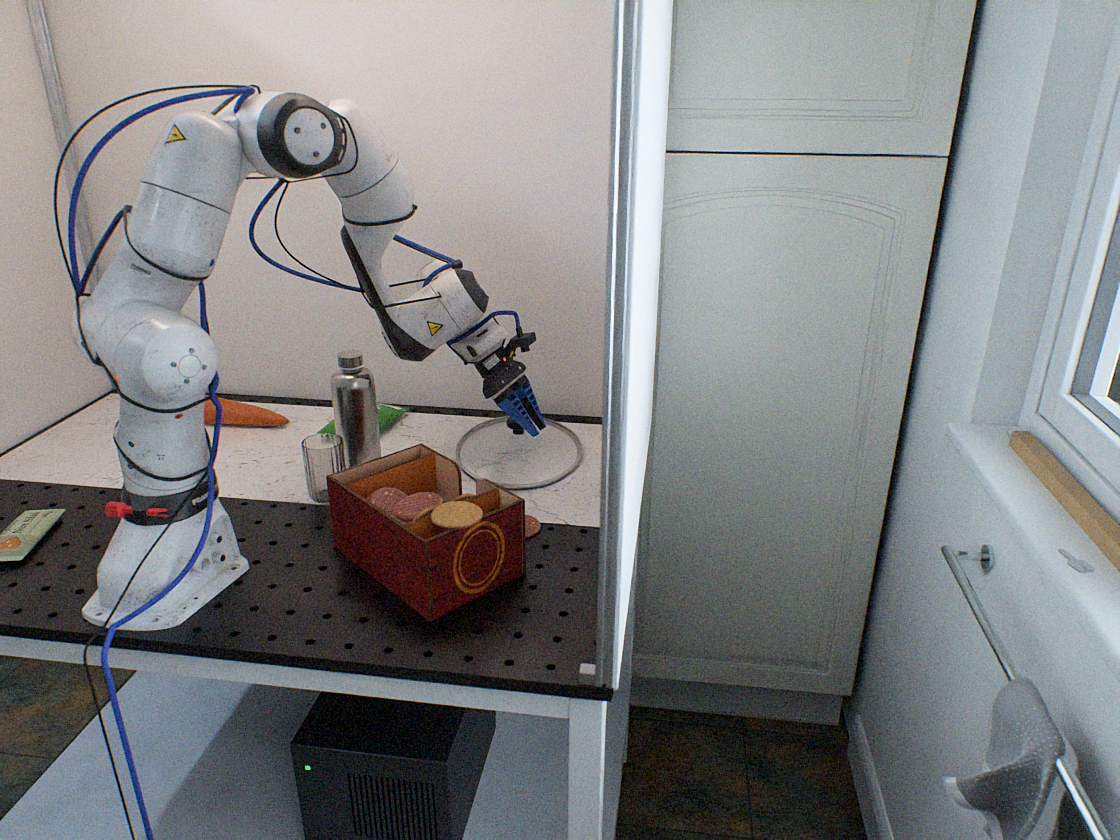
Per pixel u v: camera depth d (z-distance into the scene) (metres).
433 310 1.361
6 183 1.524
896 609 1.769
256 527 1.310
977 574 1.338
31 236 1.590
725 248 1.646
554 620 1.096
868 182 1.564
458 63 1.489
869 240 1.604
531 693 1.012
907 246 1.599
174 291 1.102
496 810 1.616
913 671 1.632
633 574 1.792
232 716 1.844
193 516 1.134
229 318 1.755
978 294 1.403
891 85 1.495
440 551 1.068
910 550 1.695
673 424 1.807
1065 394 1.265
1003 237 1.311
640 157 0.771
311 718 1.498
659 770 2.010
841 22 1.467
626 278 0.786
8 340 1.551
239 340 1.772
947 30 1.450
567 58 1.459
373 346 1.731
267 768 1.710
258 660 1.044
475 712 1.600
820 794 1.946
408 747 1.436
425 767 1.415
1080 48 1.177
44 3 1.558
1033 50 1.239
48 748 2.067
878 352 1.693
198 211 1.037
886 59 1.480
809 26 1.476
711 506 1.873
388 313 1.342
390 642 1.054
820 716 2.145
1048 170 1.244
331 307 1.711
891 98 1.503
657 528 1.913
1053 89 1.201
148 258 1.032
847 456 1.783
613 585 0.922
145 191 1.028
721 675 2.050
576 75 1.468
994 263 1.342
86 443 1.589
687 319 1.712
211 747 1.761
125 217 1.053
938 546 1.530
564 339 1.662
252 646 1.046
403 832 1.485
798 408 1.755
